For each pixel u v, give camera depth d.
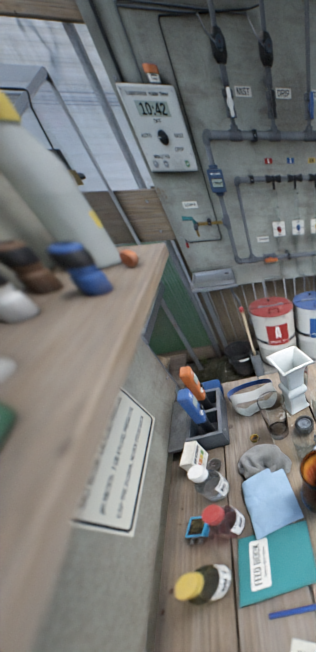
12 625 0.086
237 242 1.542
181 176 1.236
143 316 0.268
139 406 0.484
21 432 0.139
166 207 1.307
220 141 1.187
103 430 0.158
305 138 1.215
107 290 0.280
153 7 0.879
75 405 0.154
